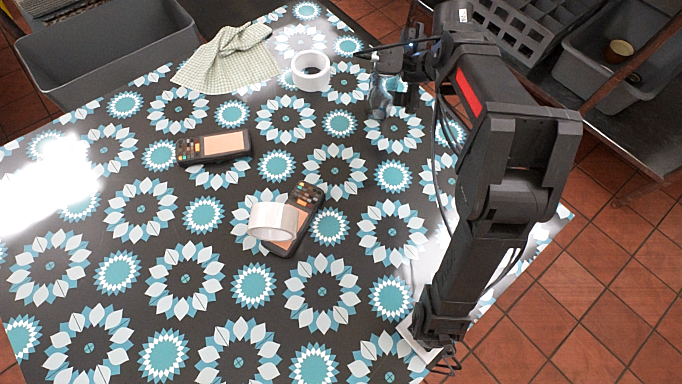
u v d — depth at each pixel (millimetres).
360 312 642
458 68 441
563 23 1495
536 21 1418
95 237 691
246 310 638
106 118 822
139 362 595
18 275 654
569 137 304
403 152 803
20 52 1038
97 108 835
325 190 753
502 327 1300
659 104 1452
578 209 1532
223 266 673
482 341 1277
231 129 818
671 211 1540
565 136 304
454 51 451
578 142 306
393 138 820
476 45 439
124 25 1221
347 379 592
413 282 669
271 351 608
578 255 1437
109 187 742
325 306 645
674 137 1376
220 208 727
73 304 634
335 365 601
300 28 981
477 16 1670
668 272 1415
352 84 892
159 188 744
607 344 1284
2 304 630
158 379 584
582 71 1371
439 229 720
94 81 1024
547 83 1487
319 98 868
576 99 1451
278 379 589
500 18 1506
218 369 594
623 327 1313
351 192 753
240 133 784
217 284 657
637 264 1425
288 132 819
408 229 718
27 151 776
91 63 1241
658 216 1526
